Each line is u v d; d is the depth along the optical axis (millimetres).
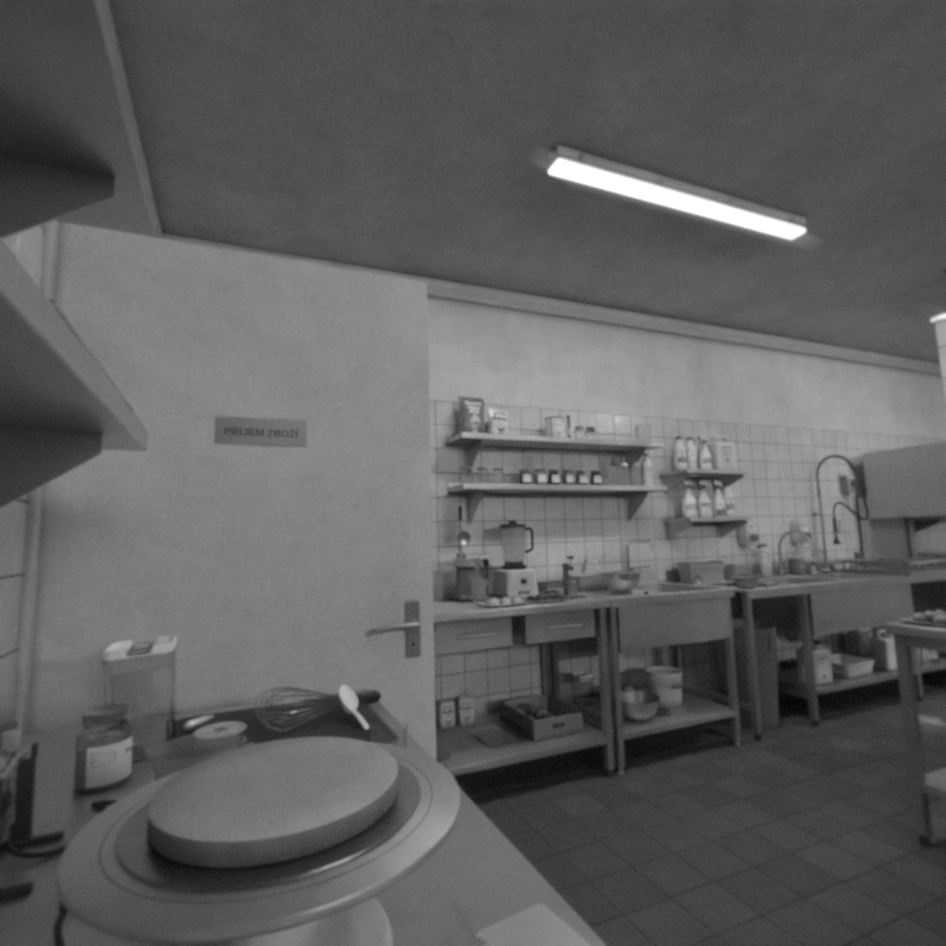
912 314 4403
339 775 482
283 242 3079
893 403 5368
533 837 2322
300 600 1425
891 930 1729
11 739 781
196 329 1402
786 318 4410
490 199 2742
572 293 3838
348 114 2169
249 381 1438
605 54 1932
